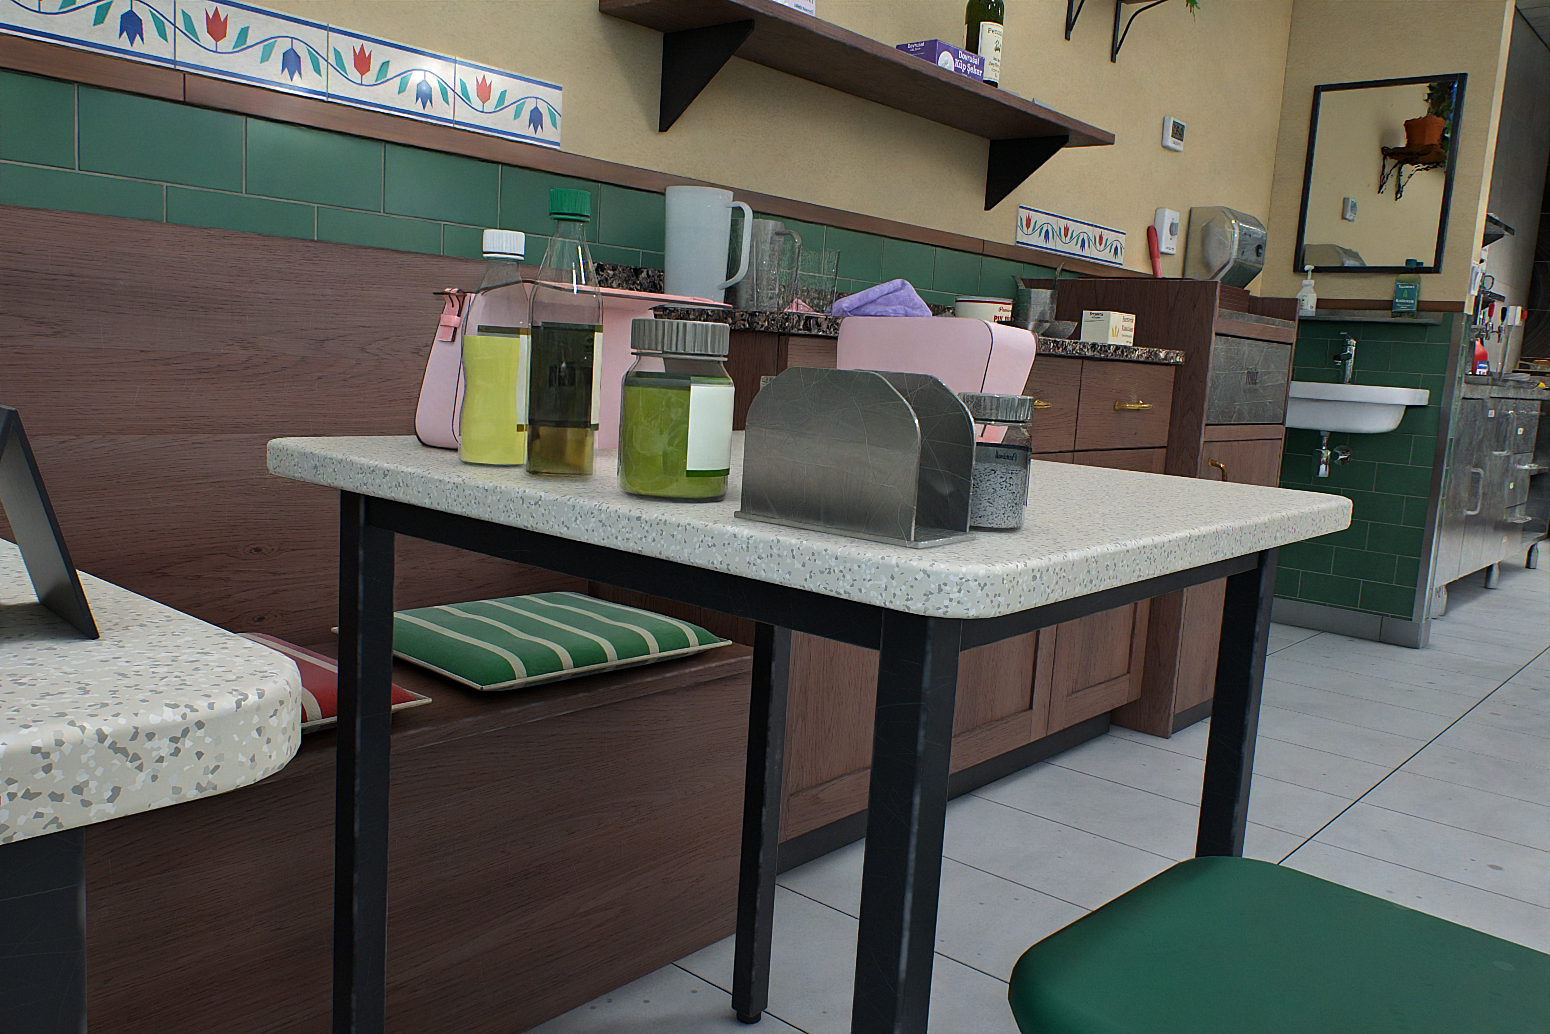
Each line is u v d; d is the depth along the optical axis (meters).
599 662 1.538
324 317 1.631
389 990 1.351
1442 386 3.990
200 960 1.181
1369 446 4.144
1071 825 2.313
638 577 0.834
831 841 2.114
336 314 1.643
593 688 1.504
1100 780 2.578
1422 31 3.964
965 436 0.702
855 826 2.163
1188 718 3.004
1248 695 1.130
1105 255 3.412
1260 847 2.264
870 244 2.610
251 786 1.176
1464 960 0.847
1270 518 0.940
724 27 1.992
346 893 1.084
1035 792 2.480
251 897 1.212
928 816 0.704
